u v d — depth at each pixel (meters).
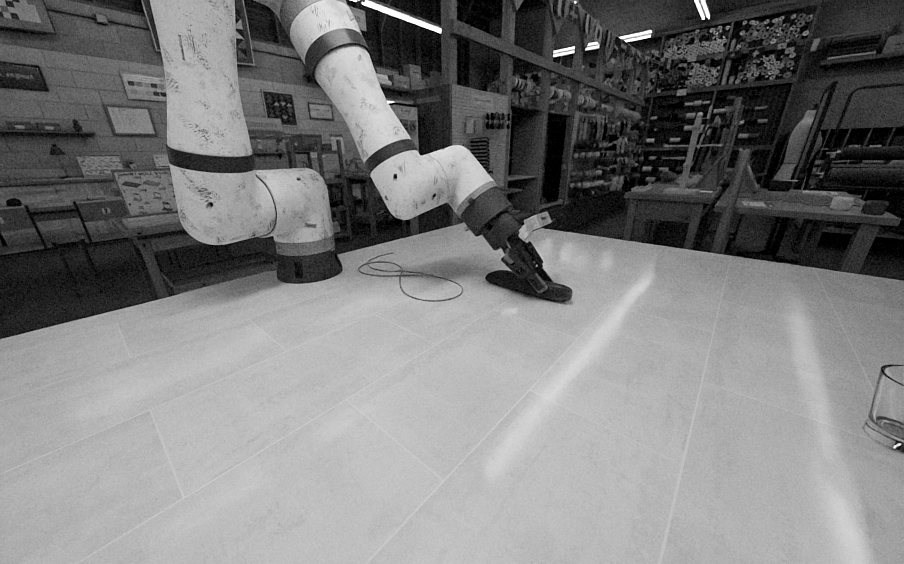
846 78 6.039
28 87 4.131
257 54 5.858
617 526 0.262
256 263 2.701
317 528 0.263
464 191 0.653
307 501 0.284
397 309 0.632
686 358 0.473
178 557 0.245
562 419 0.368
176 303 0.668
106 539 0.257
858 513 0.270
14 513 0.277
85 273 3.445
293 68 6.340
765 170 6.711
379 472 0.309
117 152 4.846
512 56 3.041
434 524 0.265
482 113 2.929
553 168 5.157
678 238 2.774
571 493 0.288
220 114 0.513
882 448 0.328
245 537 0.258
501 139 3.237
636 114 6.327
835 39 5.813
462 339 0.528
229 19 0.484
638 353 0.486
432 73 2.644
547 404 0.390
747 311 0.609
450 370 0.453
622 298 0.668
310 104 6.717
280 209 0.653
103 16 4.411
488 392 0.410
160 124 5.122
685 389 0.412
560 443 0.337
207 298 0.690
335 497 0.287
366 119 0.579
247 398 0.405
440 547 0.250
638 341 0.517
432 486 0.295
